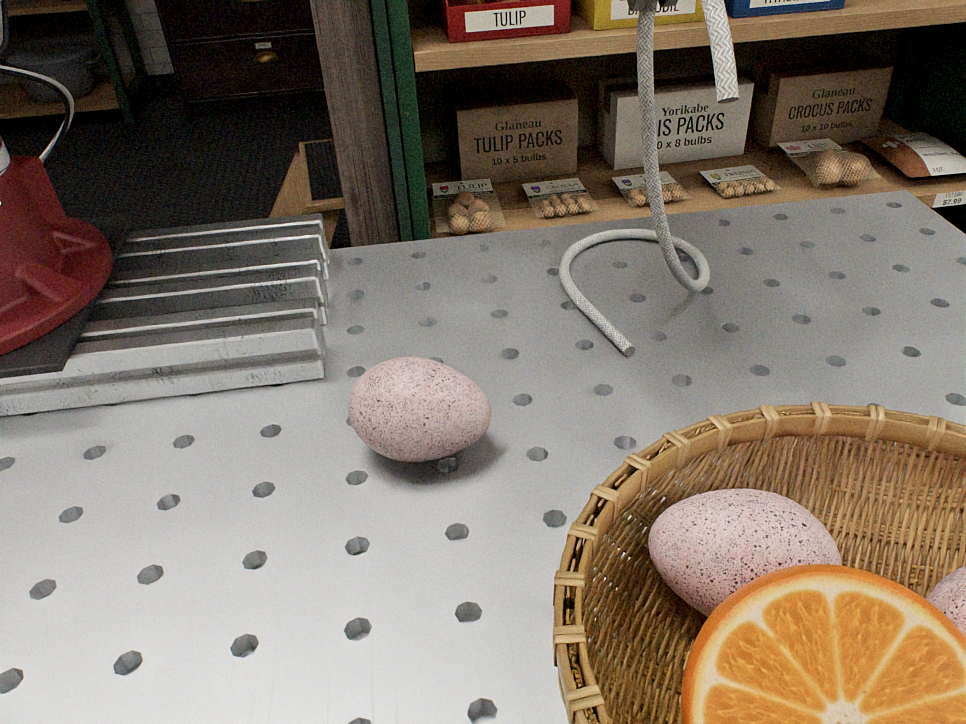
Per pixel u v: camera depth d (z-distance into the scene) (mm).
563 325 563
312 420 490
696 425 361
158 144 3345
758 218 681
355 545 417
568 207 1563
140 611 382
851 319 555
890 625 255
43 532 425
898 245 635
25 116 3393
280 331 498
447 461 461
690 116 1702
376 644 362
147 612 381
